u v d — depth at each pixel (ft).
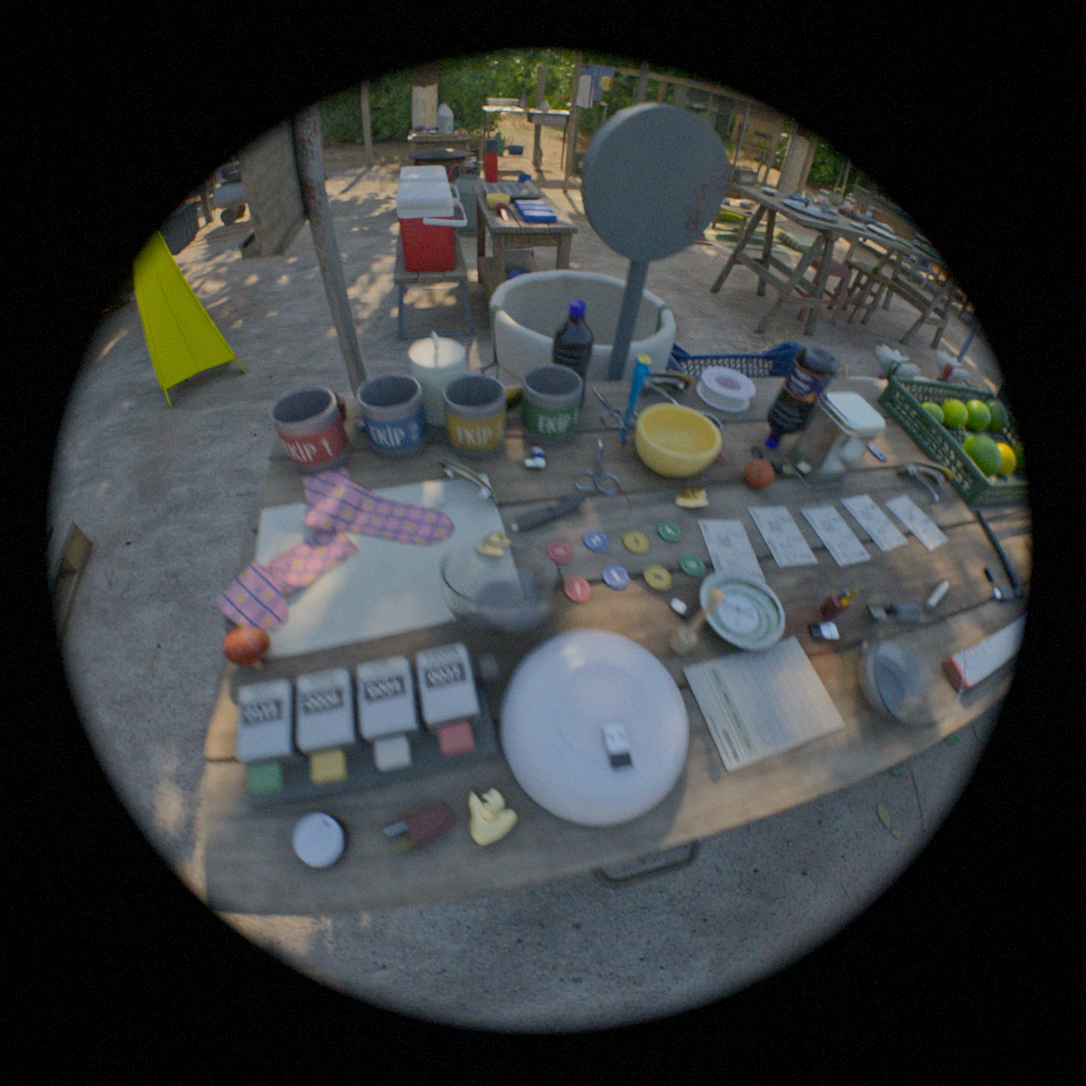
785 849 3.166
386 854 1.055
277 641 1.393
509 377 3.174
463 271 6.627
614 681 1.231
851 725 1.340
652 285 9.934
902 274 14.513
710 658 1.471
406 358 7.143
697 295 9.821
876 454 2.263
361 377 3.064
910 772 3.539
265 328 7.657
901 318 10.895
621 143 1.625
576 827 1.132
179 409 6.050
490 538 1.695
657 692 1.223
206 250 10.701
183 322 5.562
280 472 1.873
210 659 3.801
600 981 2.580
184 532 4.669
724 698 1.377
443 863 1.055
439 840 1.089
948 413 2.471
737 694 1.387
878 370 8.431
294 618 1.450
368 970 2.500
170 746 3.279
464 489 1.878
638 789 1.080
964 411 2.404
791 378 1.903
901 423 2.491
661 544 1.765
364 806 1.123
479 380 1.960
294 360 6.978
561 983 2.565
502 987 2.527
